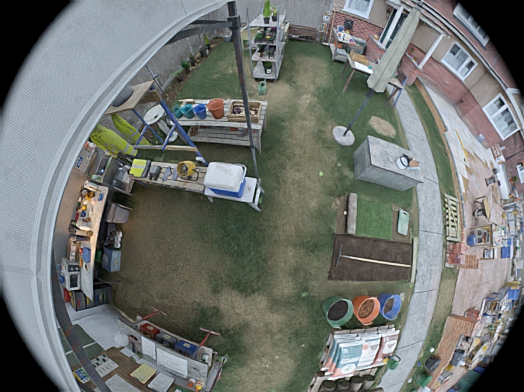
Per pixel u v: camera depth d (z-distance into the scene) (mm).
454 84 2371
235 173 1493
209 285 1994
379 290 1874
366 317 1619
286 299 1929
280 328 1806
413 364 1278
